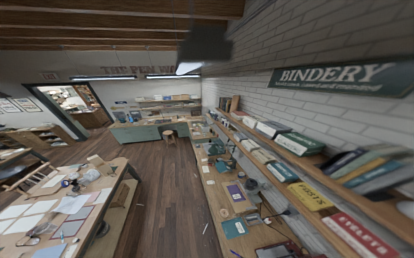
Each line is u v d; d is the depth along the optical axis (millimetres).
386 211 384
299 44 701
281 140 735
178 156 3040
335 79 560
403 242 461
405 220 359
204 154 1983
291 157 650
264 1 883
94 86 2917
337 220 538
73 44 1838
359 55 487
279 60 845
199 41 232
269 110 1015
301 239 919
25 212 1140
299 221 910
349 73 513
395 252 438
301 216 884
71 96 6551
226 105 1479
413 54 372
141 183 2279
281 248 843
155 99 3255
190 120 3515
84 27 1259
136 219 1693
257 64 1064
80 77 2140
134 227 1602
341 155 509
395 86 412
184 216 1712
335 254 701
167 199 1961
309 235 848
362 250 461
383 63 427
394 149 387
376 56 449
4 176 1832
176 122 3406
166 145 3562
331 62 577
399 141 431
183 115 3912
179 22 1354
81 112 4723
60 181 1450
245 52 1199
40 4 896
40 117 3201
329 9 550
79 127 3961
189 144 3578
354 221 533
